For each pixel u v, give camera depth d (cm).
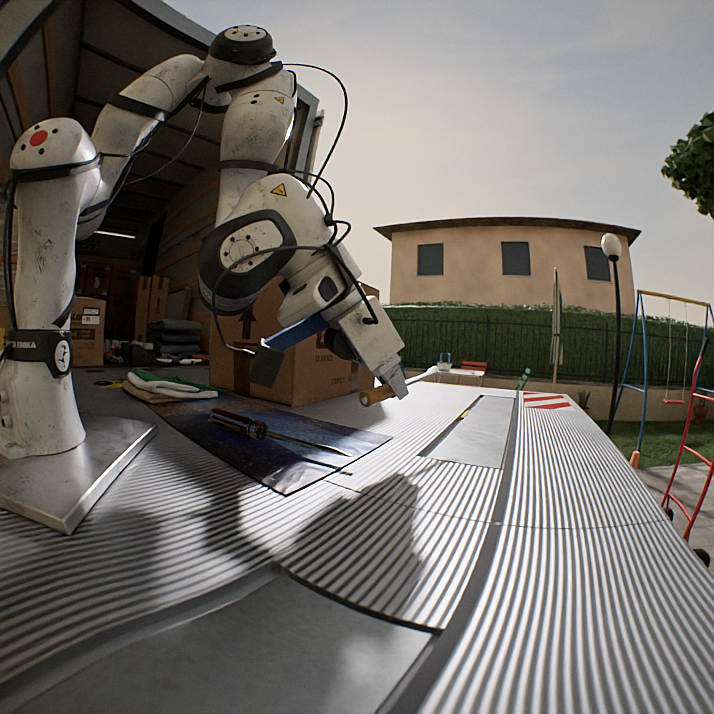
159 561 11.7
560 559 13.8
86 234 24.4
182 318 238.8
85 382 55.1
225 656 5.9
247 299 30.4
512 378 433.9
